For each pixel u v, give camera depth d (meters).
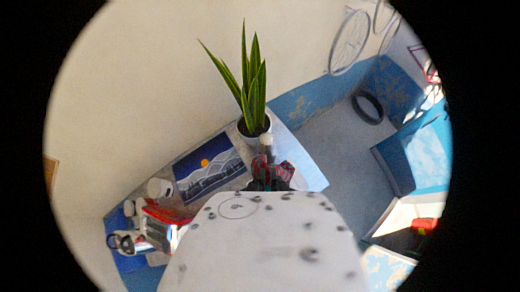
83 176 0.276
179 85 0.346
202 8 0.176
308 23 0.317
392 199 0.895
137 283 0.461
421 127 0.417
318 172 0.495
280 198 0.083
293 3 0.227
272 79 0.548
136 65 0.207
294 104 0.874
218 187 0.547
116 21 0.084
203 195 0.544
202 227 0.057
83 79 0.113
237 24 0.258
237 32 0.283
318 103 1.104
